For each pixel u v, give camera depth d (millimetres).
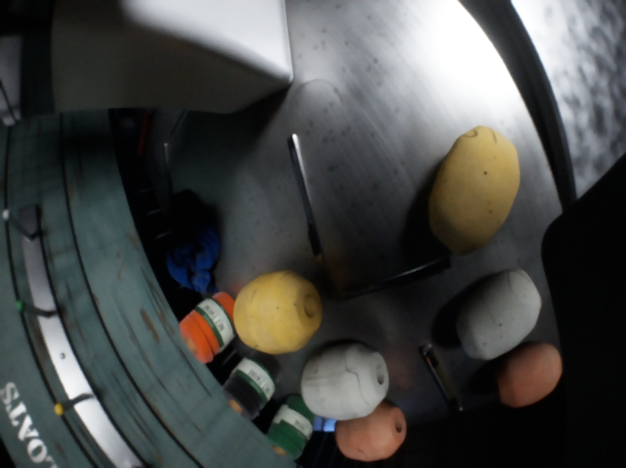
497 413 536
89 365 149
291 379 339
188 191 305
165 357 277
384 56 152
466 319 148
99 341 182
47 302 112
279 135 214
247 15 108
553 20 103
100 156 278
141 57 63
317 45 170
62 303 141
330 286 241
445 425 687
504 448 392
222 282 334
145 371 232
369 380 179
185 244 295
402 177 178
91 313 187
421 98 151
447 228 125
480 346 128
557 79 134
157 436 188
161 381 248
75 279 177
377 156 182
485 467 389
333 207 213
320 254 229
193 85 118
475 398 203
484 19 394
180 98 127
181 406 254
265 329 182
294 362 316
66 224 181
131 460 125
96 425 110
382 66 155
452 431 634
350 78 169
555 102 149
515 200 138
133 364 219
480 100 130
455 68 131
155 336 280
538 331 148
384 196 189
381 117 170
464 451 511
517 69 401
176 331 321
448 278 184
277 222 246
